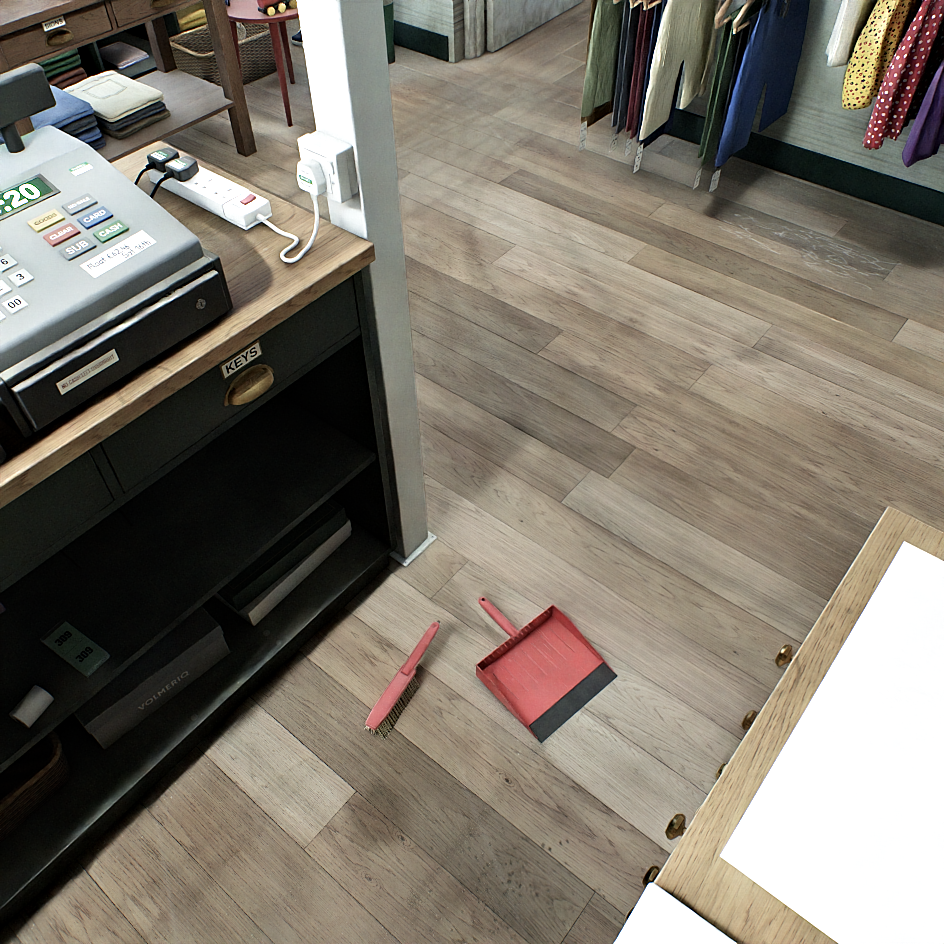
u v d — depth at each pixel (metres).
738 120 2.822
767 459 2.351
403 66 4.150
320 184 1.333
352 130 1.297
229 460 1.786
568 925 1.571
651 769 1.767
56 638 1.488
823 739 0.875
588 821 1.698
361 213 1.405
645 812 1.708
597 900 1.599
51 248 1.143
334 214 1.456
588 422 2.461
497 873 1.635
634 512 2.232
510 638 1.930
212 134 3.705
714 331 2.731
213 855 1.666
